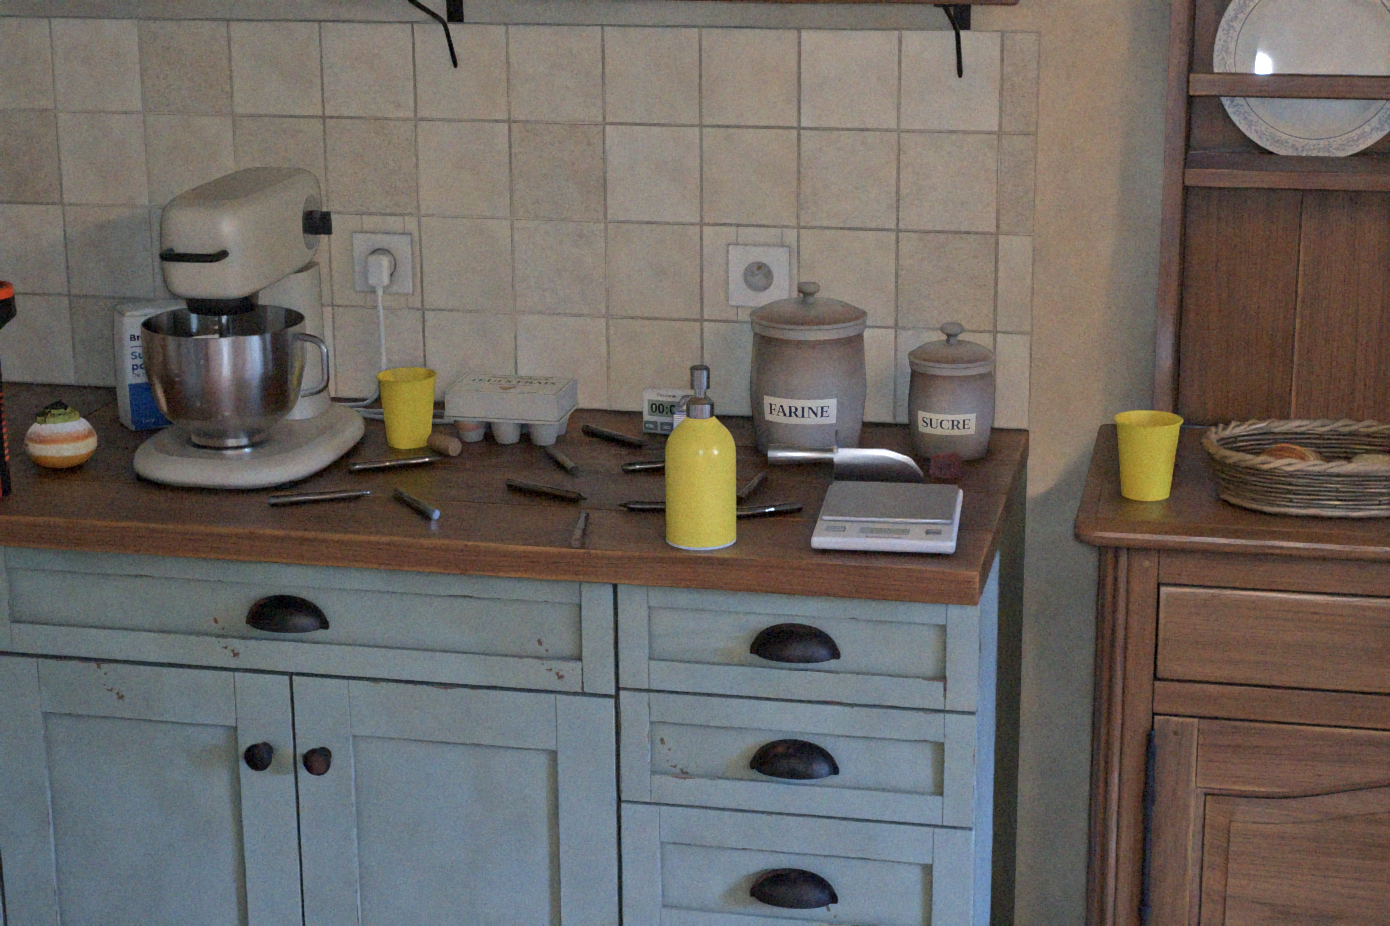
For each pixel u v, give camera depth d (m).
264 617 3.008
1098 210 3.279
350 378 3.549
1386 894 2.963
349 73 3.434
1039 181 3.285
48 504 3.066
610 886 3.028
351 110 3.447
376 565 2.940
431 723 3.023
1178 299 3.110
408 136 3.440
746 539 2.909
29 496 3.100
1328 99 3.143
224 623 3.055
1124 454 2.972
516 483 3.105
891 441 3.317
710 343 3.425
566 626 2.962
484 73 3.394
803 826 2.955
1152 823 2.998
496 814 3.044
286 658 3.041
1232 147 3.205
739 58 3.316
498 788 3.035
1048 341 3.337
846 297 3.368
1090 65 3.233
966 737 2.884
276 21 3.438
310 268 3.298
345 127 3.455
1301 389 3.265
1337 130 3.141
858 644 2.891
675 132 3.359
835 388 3.197
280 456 3.136
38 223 3.589
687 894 3.018
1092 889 3.055
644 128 3.367
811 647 2.873
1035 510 3.400
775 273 3.369
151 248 3.563
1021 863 3.535
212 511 3.032
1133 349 3.316
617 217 3.406
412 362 3.523
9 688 3.133
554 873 3.048
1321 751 2.932
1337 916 2.983
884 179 3.317
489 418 3.303
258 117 3.478
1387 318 3.219
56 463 3.198
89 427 3.228
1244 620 2.911
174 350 3.075
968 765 2.892
